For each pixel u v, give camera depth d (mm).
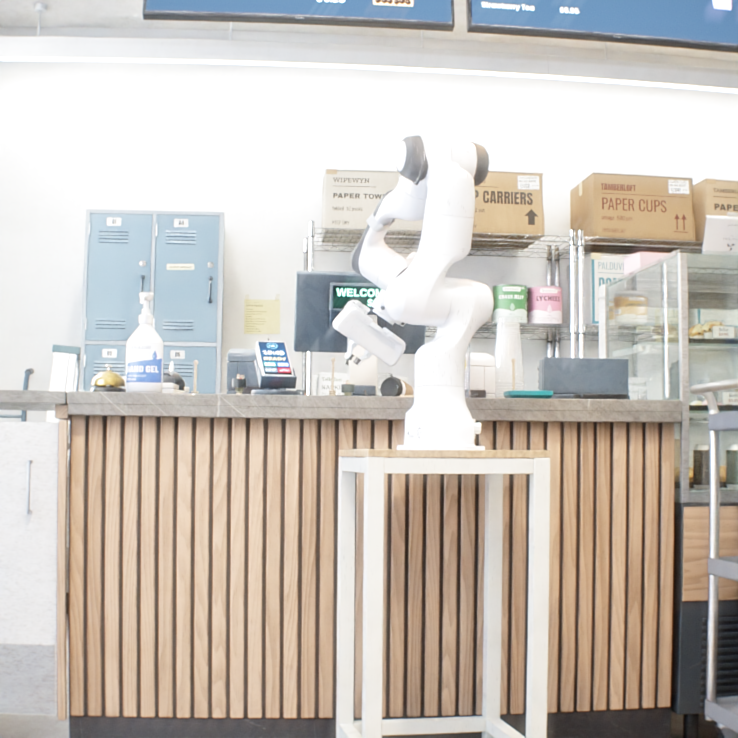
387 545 2943
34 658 2800
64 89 5733
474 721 2826
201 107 5802
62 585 2800
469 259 5892
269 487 2908
